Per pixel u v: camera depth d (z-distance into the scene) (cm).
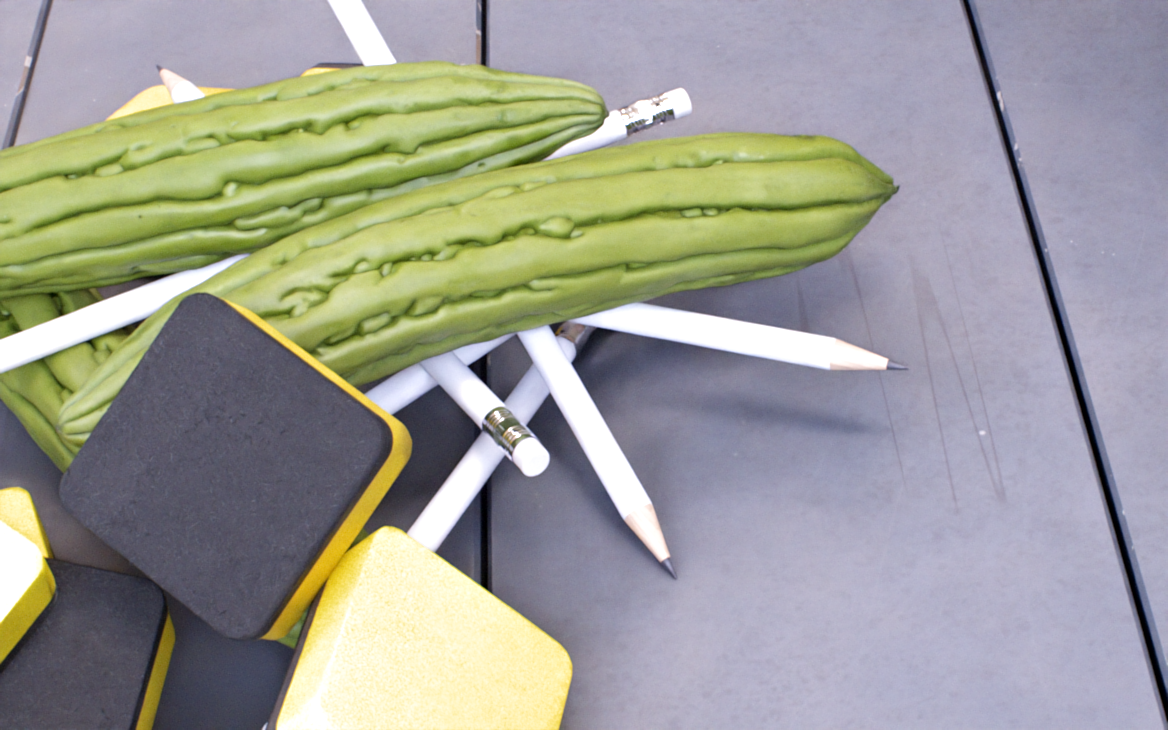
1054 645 48.1
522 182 50.6
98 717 46.1
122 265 52.9
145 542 44.9
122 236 52.3
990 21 65.2
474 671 45.4
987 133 61.3
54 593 46.9
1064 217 58.4
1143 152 60.0
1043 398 53.6
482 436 52.2
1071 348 54.9
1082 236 57.8
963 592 49.5
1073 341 55.0
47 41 70.2
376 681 43.6
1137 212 58.2
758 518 51.8
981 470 52.1
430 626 45.2
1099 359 54.4
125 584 47.4
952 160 60.6
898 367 51.5
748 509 52.0
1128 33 64.0
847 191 53.3
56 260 52.9
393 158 51.6
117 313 53.3
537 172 50.8
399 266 48.7
